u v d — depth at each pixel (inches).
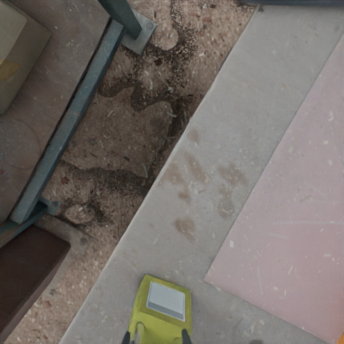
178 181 9.55
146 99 40.07
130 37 38.51
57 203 42.39
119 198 42.27
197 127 9.24
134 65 39.38
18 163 34.24
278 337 10.38
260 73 8.94
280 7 8.64
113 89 39.95
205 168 9.46
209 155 9.38
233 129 9.23
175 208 9.70
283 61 8.87
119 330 10.47
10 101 32.68
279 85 8.99
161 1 38.04
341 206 9.54
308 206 9.57
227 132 9.25
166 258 10.00
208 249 9.92
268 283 10.04
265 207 9.61
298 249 9.82
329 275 9.94
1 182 34.65
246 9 37.99
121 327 10.45
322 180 9.42
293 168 9.37
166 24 38.46
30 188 35.12
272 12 8.66
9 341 45.75
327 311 10.15
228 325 10.35
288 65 8.89
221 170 9.46
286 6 8.63
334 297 10.06
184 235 9.85
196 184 9.55
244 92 9.04
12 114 33.33
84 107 33.90
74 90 32.82
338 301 10.08
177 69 39.34
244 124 9.20
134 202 42.26
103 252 43.37
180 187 9.58
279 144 9.26
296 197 9.53
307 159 9.32
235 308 10.24
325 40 8.76
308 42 8.77
